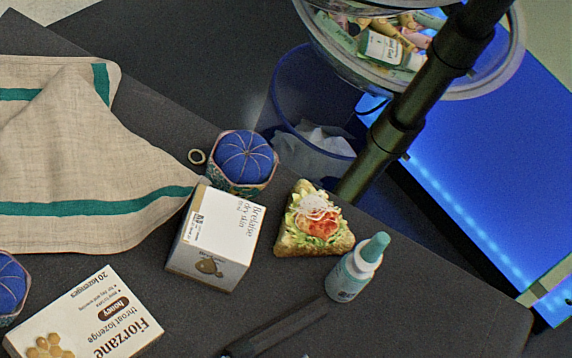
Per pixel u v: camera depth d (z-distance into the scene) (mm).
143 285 959
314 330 957
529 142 1923
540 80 1846
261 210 953
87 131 1022
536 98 1869
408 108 1253
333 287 964
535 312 2086
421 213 2244
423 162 2179
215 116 2311
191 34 2434
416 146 2177
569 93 1805
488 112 1977
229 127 2300
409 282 1000
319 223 971
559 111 1838
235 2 2510
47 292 941
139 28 2422
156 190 1003
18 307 904
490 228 2094
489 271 2149
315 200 990
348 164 1956
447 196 2160
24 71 1074
